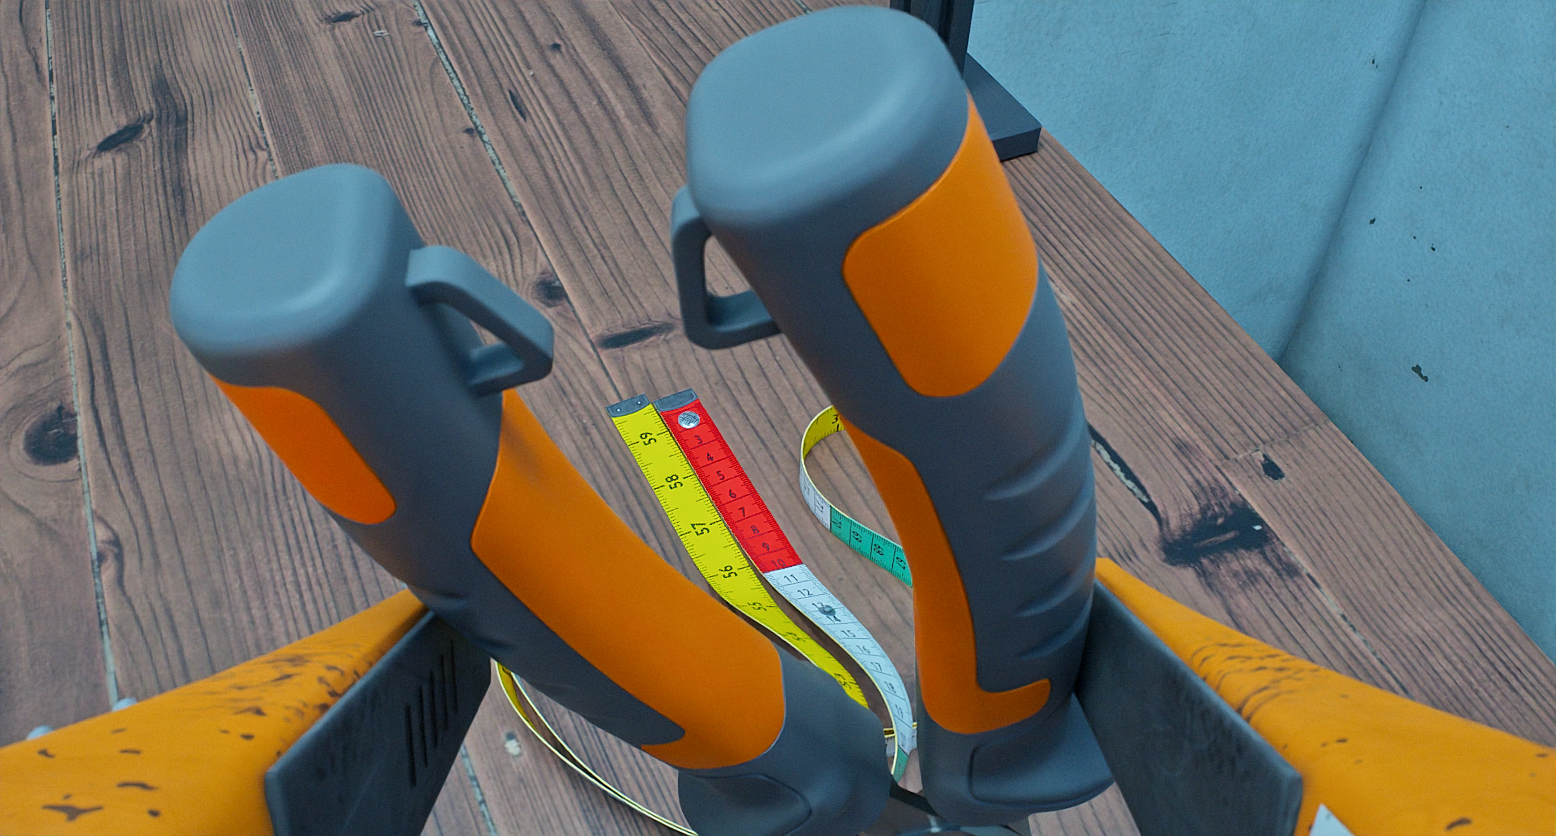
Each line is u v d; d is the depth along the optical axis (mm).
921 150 82
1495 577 1290
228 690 102
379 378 96
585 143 422
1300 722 95
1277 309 1444
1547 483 1195
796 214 82
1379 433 1404
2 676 278
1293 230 1346
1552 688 290
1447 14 1155
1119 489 330
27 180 403
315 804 95
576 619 126
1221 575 312
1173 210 1229
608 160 416
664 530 316
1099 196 412
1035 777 158
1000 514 111
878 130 80
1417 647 298
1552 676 293
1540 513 1213
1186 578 311
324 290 91
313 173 99
